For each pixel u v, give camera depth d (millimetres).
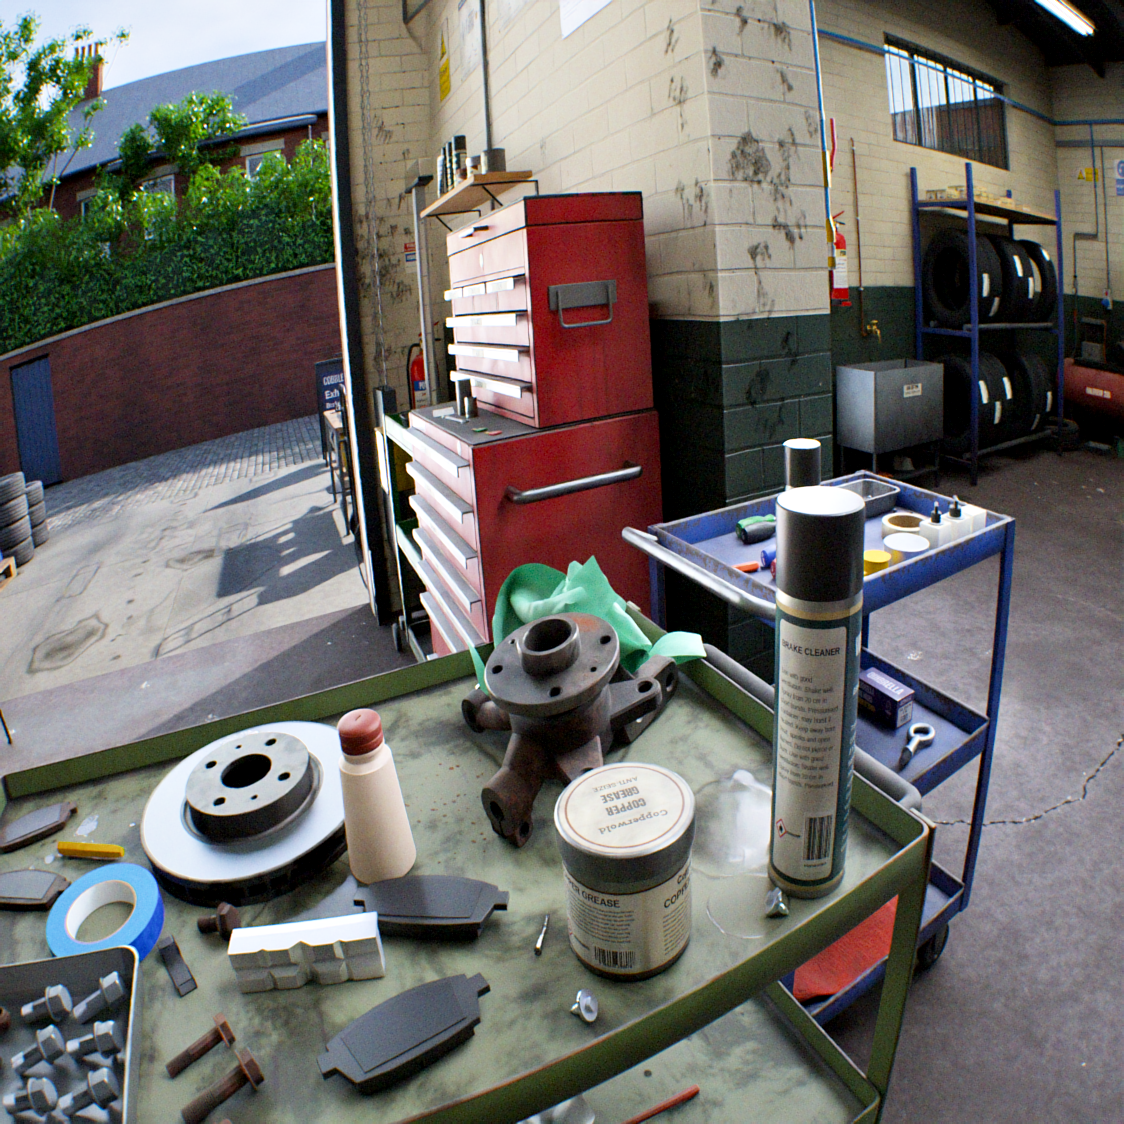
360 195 3329
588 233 1499
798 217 1521
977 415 4702
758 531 1380
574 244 1490
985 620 2964
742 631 1643
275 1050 420
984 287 4548
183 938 507
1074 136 5547
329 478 7091
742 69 1396
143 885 531
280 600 4091
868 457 5101
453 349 1994
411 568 3790
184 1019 432
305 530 5425
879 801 563
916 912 534
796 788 503
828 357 1622
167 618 3987
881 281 4892
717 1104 648
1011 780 1978
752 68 1406
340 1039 413
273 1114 373
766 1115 626
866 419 4503
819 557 460
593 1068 395
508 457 1502
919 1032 1309
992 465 5289
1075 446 5532
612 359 1575
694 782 674
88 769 701
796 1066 671
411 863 595
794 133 1480
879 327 4950
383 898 536
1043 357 6082
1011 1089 1105
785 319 1550
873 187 4724
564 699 594
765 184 1469
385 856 574
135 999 409
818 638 472
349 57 3156
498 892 540
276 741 704
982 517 1243
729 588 1022
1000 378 4870
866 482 1562
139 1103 358
